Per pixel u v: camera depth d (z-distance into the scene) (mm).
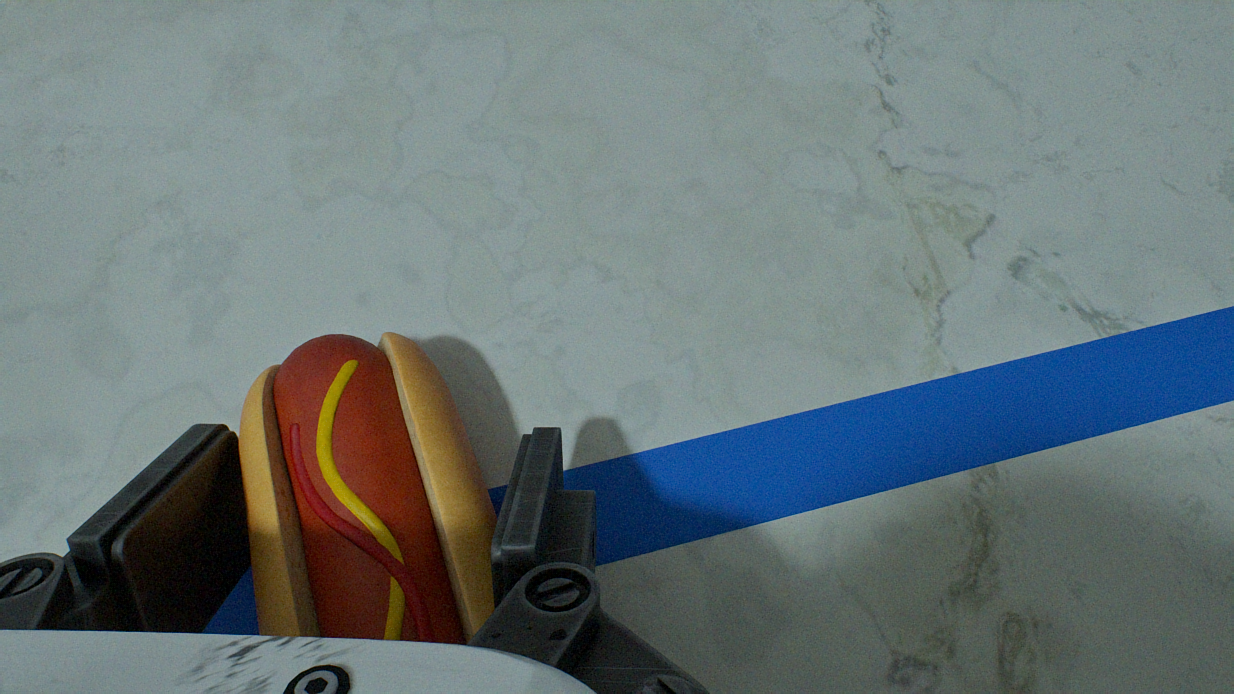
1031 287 195
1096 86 216
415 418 148
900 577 171
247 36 215
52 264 191
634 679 103
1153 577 172
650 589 168
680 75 214
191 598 140
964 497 177
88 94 207
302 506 146
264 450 145
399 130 206
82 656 80
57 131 203
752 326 190
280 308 188
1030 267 197
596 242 196
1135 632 168
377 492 144
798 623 167
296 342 185
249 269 191
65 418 178
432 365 160
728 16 221
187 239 194
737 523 173
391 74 212
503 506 128
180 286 189
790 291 193
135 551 125
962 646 166
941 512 176
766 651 165
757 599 168
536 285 192
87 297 188
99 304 187
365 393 151
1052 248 199
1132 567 173
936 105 213
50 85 208
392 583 138
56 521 170
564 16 220
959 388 185
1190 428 184
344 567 139
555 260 194
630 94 211
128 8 217
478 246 195
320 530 142
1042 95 215
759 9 222
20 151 201
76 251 192
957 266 196
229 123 205
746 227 199
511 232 197
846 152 207
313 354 152
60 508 171
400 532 143
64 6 217
